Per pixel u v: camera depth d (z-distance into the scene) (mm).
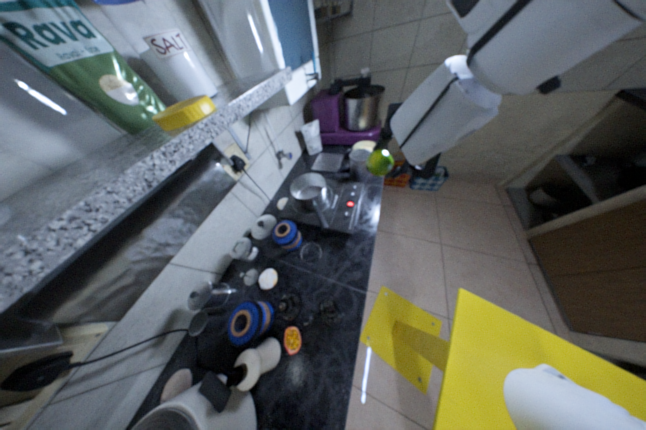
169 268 387
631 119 781
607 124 829
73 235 121
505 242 1123
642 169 782
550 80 103
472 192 1439
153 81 292
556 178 1156
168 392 370
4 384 189
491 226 1215
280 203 709
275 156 723
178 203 231
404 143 221
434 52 880
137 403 369
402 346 898
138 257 195
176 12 299
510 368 278
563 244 878
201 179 257
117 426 338
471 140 1205
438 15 765
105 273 172
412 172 239
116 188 139
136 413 368
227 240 552
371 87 784
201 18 340
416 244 1258
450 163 1432
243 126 518
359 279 459
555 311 850
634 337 591
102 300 171
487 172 1372
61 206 124
